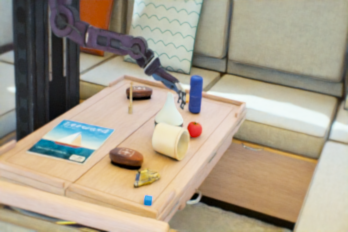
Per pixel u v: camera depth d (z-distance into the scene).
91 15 3.083
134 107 2.216
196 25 2.924
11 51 3.067
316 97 2.756
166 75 1.778
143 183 1.646
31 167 1.703
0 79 2.627
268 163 2.463
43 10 2.026
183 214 2.607
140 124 2.067
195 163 1.813
